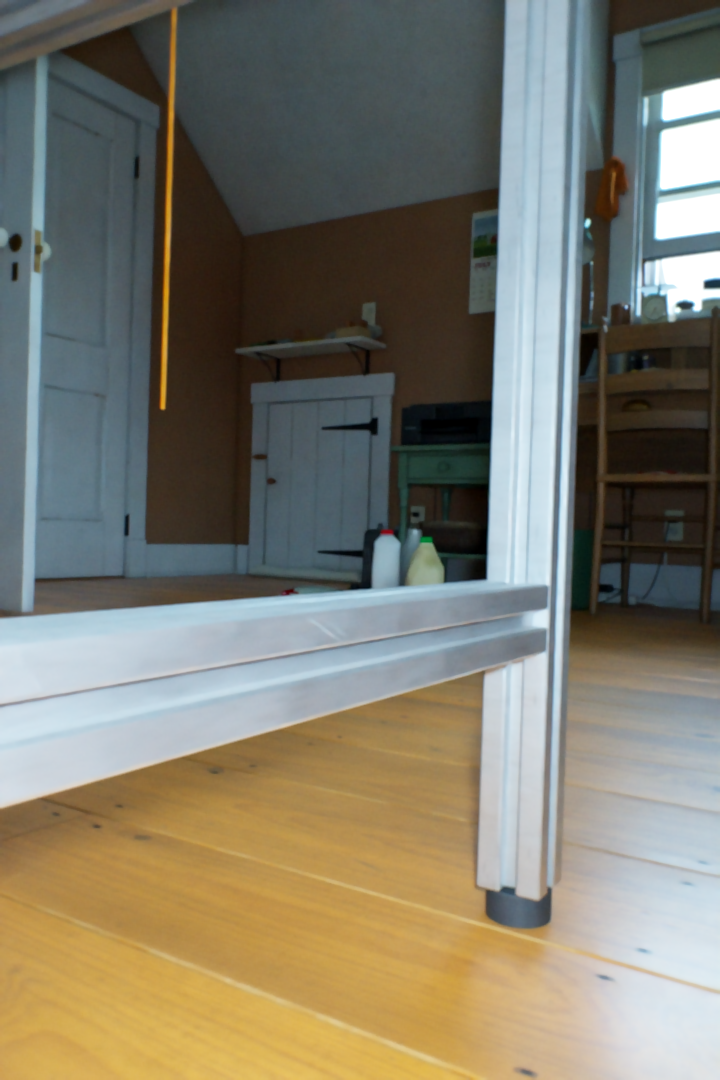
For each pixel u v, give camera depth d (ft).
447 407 11.532
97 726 0.863
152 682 0.965
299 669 1.195
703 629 8.433
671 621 9.147
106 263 12.890
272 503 14.788
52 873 2.155
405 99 12.244
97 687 0.901
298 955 1.783
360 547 13.863
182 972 1.704
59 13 2.685
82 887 2.079
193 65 13.086
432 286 13.282
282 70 12.609
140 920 1.918
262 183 14.235
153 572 13.707
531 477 1.921
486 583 1.853
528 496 1.958
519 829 1.931
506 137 1.953
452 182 12.940
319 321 14.374
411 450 11.693
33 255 7.698
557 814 1.991
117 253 13.000
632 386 9.392
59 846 2.333
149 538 13.691
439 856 2.347
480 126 12.132
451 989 1.669
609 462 11.698
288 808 2.707
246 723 1.052
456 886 2.153
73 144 12.317
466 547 11.489
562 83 1.890
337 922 1.937
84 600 9.435
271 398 14.795
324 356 14.318
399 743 3.575
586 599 10.283
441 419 11.617
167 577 13.801
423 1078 1.398
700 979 1.737
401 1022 1.554
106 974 1.688
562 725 1.999
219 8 12.260
